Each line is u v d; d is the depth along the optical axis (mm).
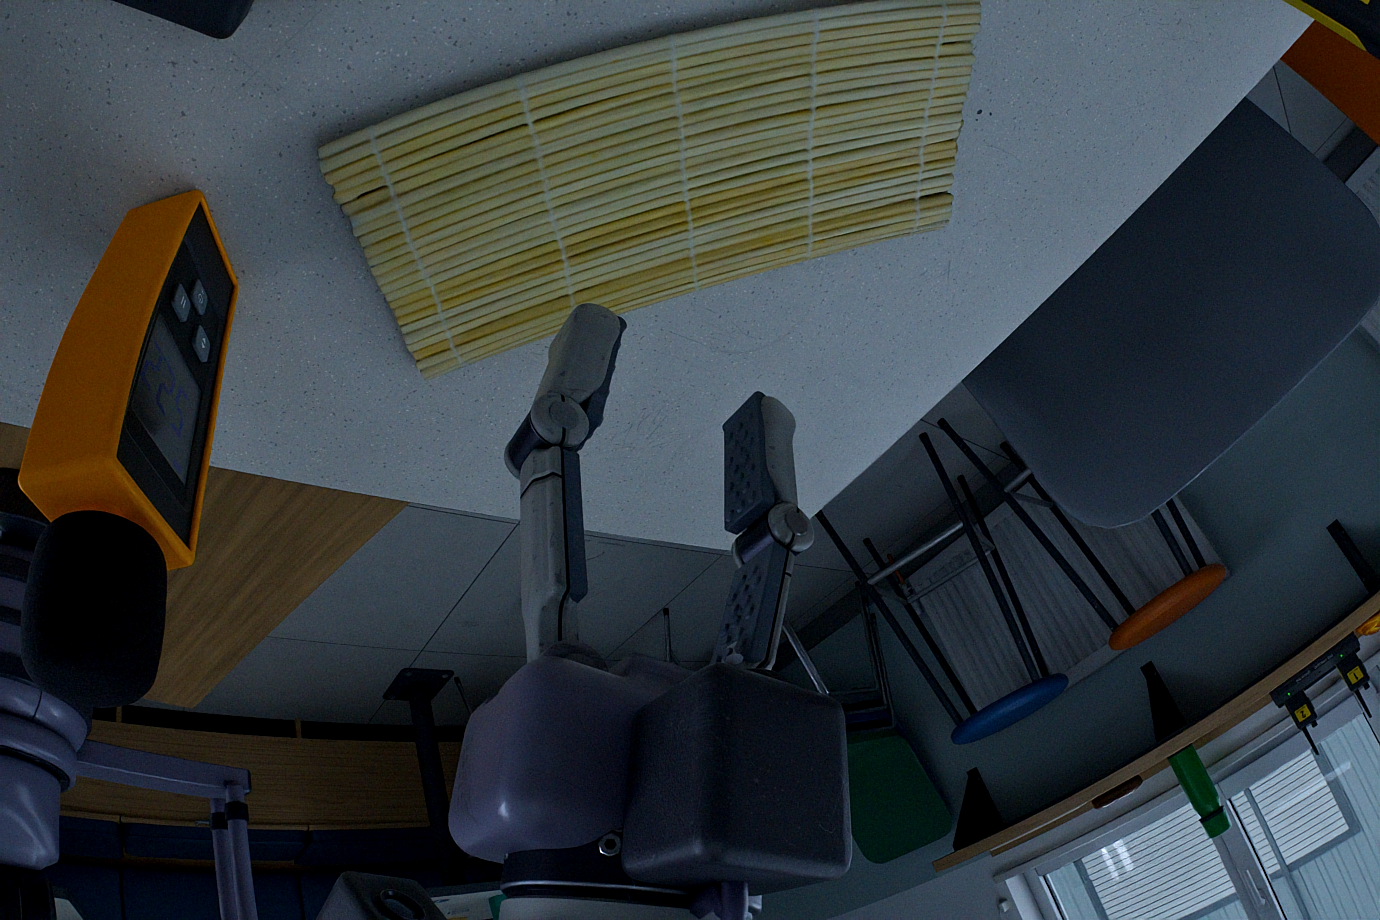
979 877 1997
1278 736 1531
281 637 1716
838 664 2620
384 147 207
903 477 2086
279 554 607
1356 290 423
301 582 650
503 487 376
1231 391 504
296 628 1706
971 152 297
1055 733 1950
